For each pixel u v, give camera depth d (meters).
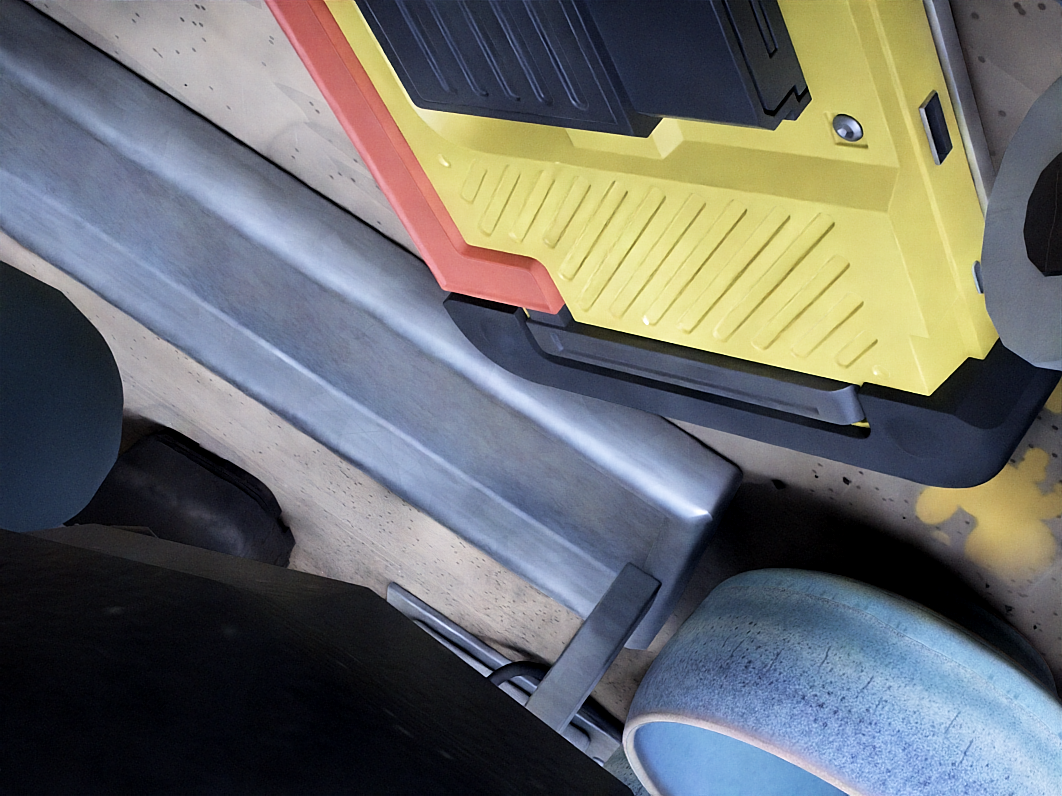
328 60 0.329
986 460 0.308
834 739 0.374
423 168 0.345
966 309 0.297
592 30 0.263
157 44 0.434
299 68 0.402
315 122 0.419
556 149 0.315
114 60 0.454
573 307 0.356
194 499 0.684
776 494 0.438
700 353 0.341
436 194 0.351
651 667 0.427
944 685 0.378
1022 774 0.376
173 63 0.437
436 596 0.682
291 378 0.547
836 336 0.308
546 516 0.532
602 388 0.372
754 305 0.317
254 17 0.395
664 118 0.293
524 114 0.291
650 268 0.328
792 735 0.377
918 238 0.280
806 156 0.281
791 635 0.391
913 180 0.274
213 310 0.551
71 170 0.527
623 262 0.330
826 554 0.449
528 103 0.288
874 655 0.381
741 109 0.260
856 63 0.256
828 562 0.452
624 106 0.274
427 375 0.496
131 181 0.506
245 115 0.438
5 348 0.128
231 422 0.653
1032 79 0.270
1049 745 0.382
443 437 0.528
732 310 0.322
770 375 0.329
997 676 0.381
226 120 0.446
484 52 0.283
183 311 0.550
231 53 0.415
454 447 0.529
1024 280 0.135
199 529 0.677
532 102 0.287
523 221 0.341
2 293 0.130
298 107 0.418
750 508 0.453
